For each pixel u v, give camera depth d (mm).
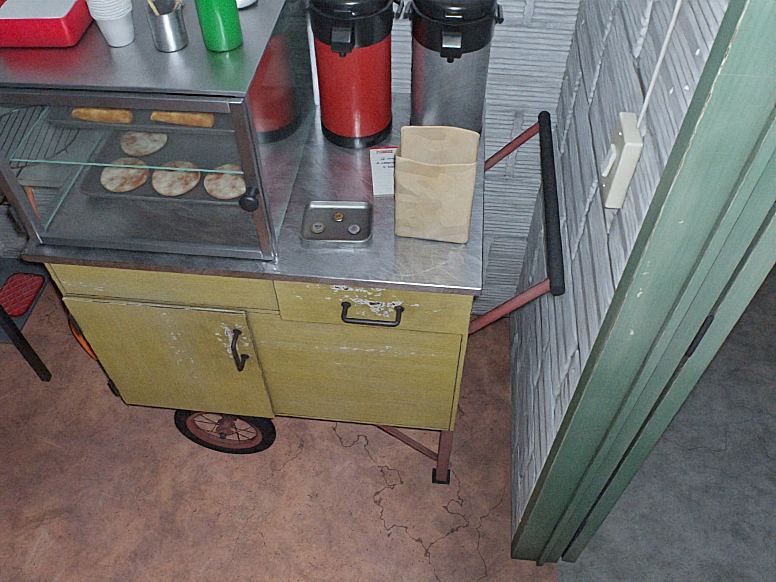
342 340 1370
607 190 918
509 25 1438
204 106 948
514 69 1512
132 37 1019
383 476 1867
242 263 1196
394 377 1459
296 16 1470
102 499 1825
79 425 1971
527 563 1711
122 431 1958
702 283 826
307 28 1355
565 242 1334
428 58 1228
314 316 1289
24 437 1945
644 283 855
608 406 1093
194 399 1611
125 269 1265
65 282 1319
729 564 1699
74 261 1214
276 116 1471
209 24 966
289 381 1520
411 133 1148
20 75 971
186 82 950
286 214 1274
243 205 1043
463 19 1149
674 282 847
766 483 1838
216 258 1204
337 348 1395
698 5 694
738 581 1671
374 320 1220
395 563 1714
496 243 1955
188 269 1197
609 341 957
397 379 1464
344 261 1196
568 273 1279
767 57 600
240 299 1299
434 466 1885
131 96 950
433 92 1276
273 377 1514
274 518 1791
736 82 624
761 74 614
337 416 1624
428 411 1558
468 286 1157
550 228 1270
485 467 1881
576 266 1214
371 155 1370
